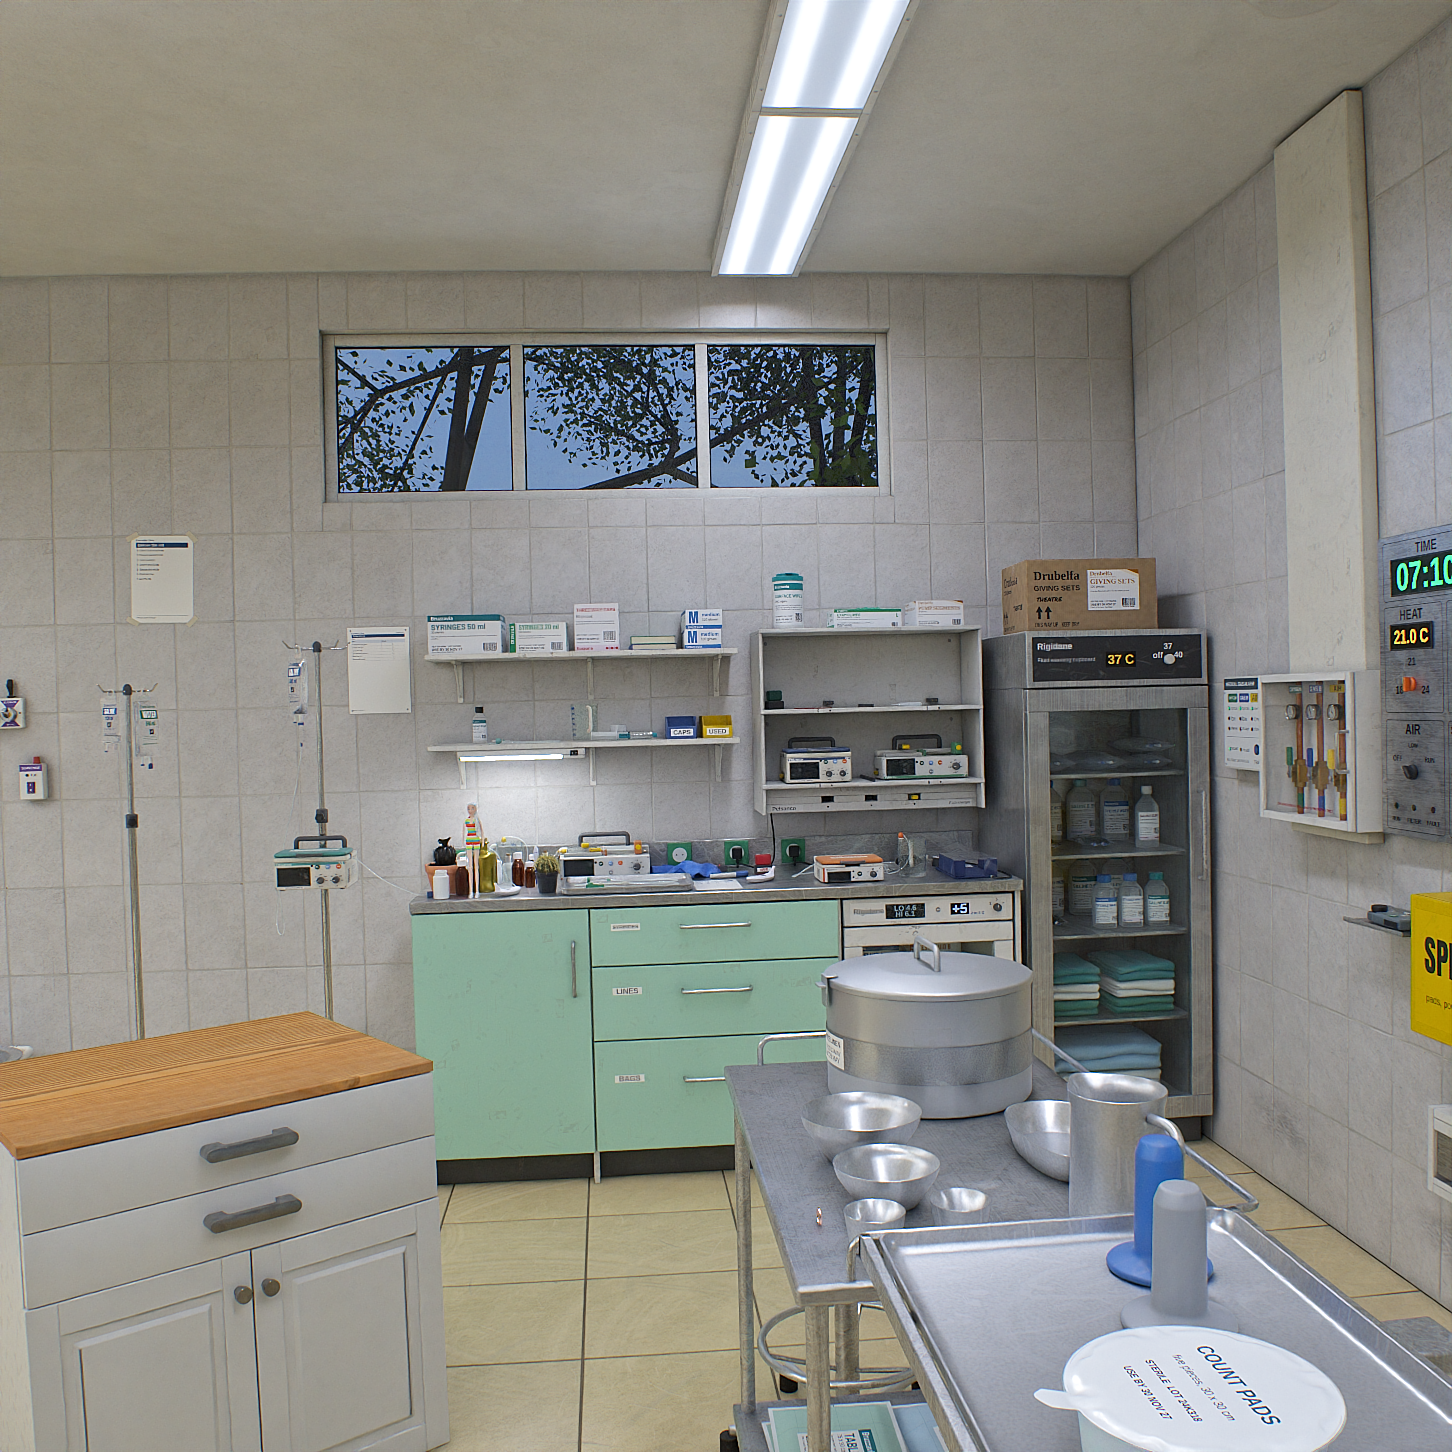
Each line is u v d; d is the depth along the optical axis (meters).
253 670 4.459
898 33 2.801
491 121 3.334
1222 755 4.114
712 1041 4.021
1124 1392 0.856
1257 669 3.873
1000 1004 1.863
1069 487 4.708
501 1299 3.227
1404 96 3.036
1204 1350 0.907
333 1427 2.418
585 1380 2.822
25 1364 2.104
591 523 4.556
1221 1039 4.159
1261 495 3.816
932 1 2.794
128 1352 2.178
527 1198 3.904
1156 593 4.257
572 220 4.052
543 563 4.543
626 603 4.571
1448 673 2.875
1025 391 4.688
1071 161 3.672
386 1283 2.495
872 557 4.647
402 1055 2.617
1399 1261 3.190
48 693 4.398
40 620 4.392
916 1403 2.146
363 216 3.958
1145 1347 0.916
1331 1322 1.047
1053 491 4.703
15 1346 2.157
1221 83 3.192
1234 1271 1.152
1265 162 3.685
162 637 4.430
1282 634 3.721
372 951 4.510
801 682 4.600
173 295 4.415
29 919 4.403
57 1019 4.417
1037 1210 1.504
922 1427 2.022
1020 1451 0.884
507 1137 3.969
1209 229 4.077
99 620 4.410
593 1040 4.009
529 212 3.974
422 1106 2.553
